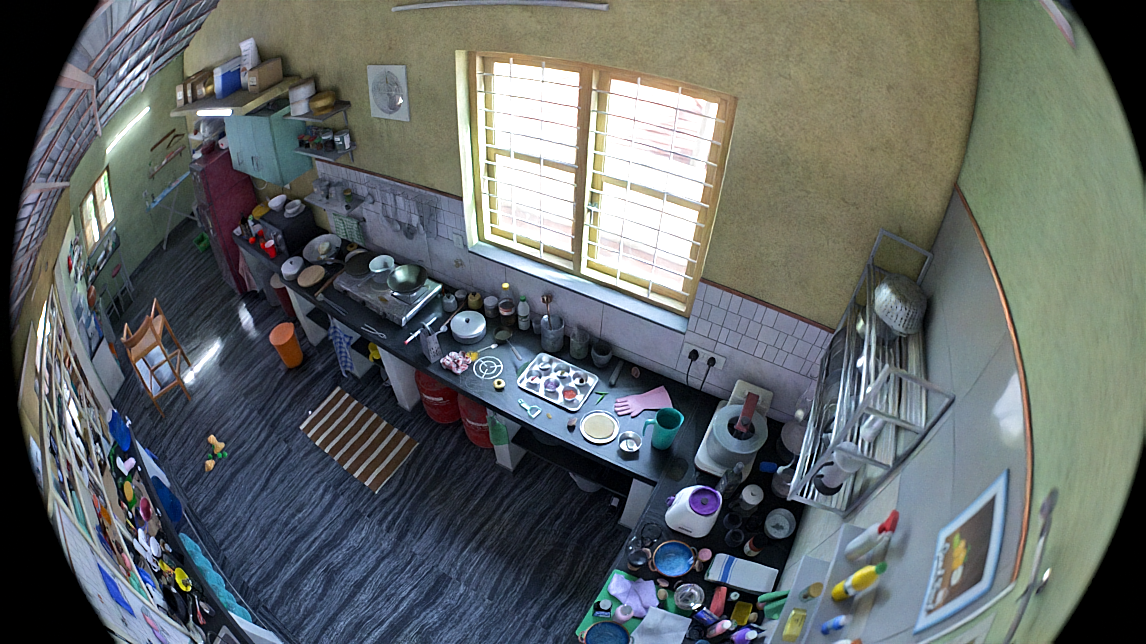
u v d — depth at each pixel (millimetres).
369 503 2688
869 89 1235
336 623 1977
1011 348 638
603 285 2545
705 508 1818
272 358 3481
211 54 2980
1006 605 195
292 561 2227
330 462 2864
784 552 1815
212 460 2582
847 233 1618
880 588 801
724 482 1936
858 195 1503
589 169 2160
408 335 2702
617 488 2502
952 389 934
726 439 2063
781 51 1330
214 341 3529
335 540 2435
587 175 2181
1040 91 374
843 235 1632
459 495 2825
